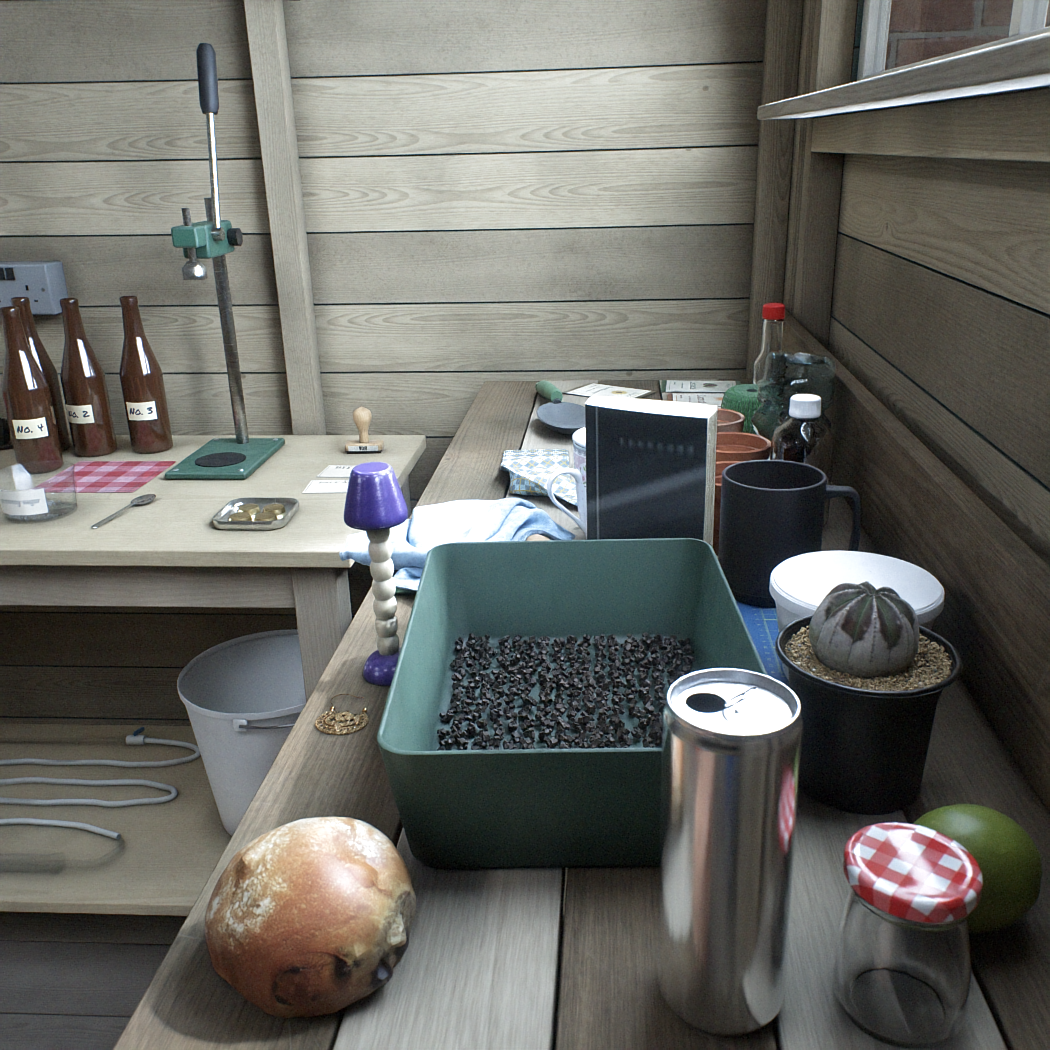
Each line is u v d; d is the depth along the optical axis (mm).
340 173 1728
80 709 2144
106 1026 1542
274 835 511
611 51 1629
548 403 1500
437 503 1159
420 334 1810
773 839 423
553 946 515
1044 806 614
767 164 1622
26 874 1639
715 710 465
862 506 1051
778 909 439
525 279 1762
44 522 1433
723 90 1635
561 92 1656
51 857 1676
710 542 854
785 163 1620
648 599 814
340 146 1713
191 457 1676
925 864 446
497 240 1744
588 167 1691
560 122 1671
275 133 1669
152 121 1725
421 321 1802
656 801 542
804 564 754
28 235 1810
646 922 529
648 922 529
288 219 1714
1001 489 865
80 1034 1531
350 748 689
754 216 1692
